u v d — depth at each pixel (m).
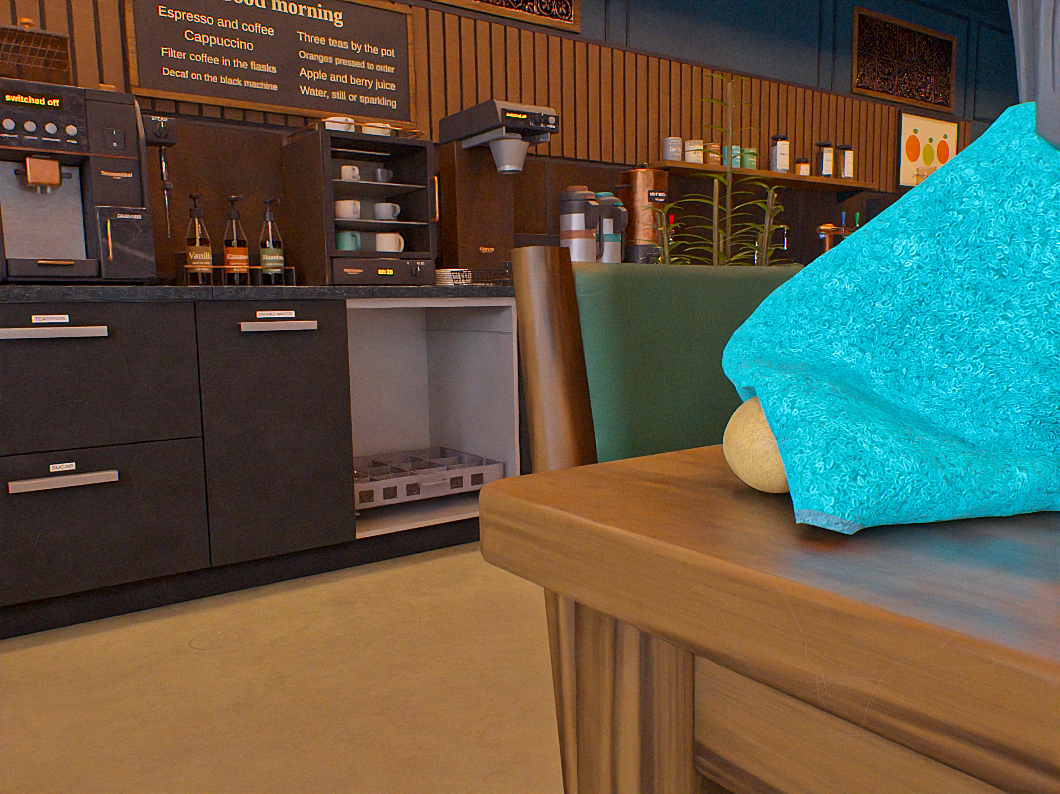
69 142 2.211
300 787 1.470
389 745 1.604
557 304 0.503
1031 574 0.226
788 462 0.275
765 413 0.295
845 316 0.318
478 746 1.593
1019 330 0.301
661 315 0.568
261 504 2.464
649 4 4.057
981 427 0.320
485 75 3.548
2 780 1.518
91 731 1.686
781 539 0.263
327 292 2.509
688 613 0.252
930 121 5.473
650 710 0.321
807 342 0.327
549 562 0.308
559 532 0.302
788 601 0.221
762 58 4.547
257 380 2.429
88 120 2.234
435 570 2.670
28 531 2.128
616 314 0.535
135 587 2.349
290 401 2.490
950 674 0.187
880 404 0.307
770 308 0.332
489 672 1.915
